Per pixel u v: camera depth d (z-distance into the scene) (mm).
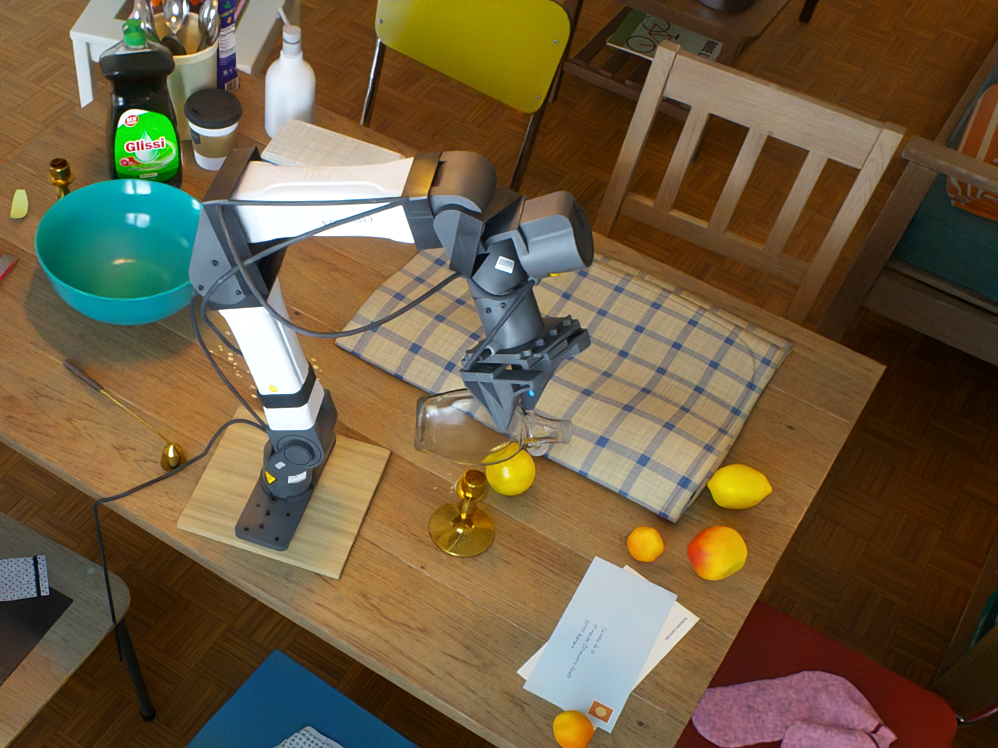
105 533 2361
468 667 1363
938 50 3504
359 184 1074
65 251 1660
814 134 1911
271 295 1223
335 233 1112
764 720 1675
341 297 1701
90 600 1741
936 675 2268
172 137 1726
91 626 1716
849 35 3526
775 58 3437
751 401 1613
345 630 1383
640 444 1521
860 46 3495
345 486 1491
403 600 1411
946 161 2270
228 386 1435
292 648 2231
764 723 1673
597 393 1583
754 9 2840
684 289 1746
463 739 2141
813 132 1910
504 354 1129
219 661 2208
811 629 1775
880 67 3438
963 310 2461
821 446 1583
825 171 3145
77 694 2154
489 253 1088
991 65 2989
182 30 1846
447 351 1615
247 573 1421
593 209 3008
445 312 1663
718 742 1650
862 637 2309
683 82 1967
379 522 1475
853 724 1667
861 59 3456
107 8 2618
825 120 1890
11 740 1611
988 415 2666
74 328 1639
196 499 1468
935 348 2781
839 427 1605
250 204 1073
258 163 1125
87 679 2173
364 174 1079
